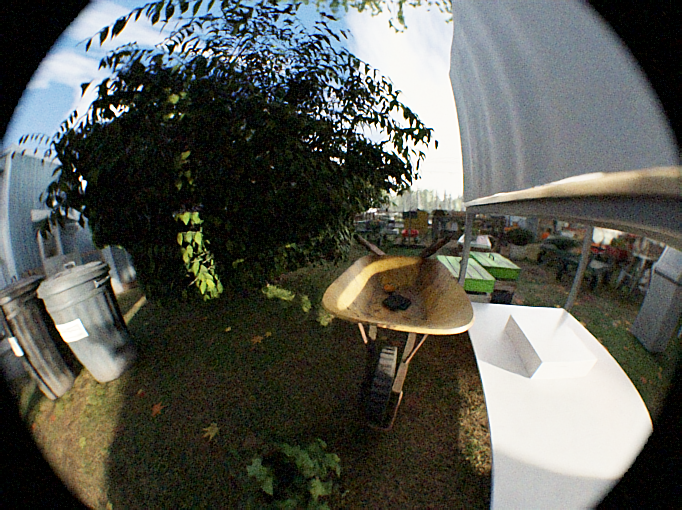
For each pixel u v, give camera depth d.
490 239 2.831
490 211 0.480
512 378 0.346
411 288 1.033
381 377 0.446
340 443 0.405
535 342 0.365
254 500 0.121
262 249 0.768
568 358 0.223
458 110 0.606
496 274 1.126
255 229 0.723
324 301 0.582
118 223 0.439
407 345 0.666
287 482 0.207
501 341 0.532
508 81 0.159
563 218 0.456
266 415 0.502
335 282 0.752
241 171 0.533
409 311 0.793
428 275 0.984
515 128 0.213
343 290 0.766
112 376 0.346
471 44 0.209
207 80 0.219
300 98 0.581
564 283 1.085
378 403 0.401
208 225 0.530
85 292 0.300
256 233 0.771
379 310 0.834
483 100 0.321
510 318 0.564
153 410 0.340
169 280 0.508
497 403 0.291
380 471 0.290
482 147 0.441
